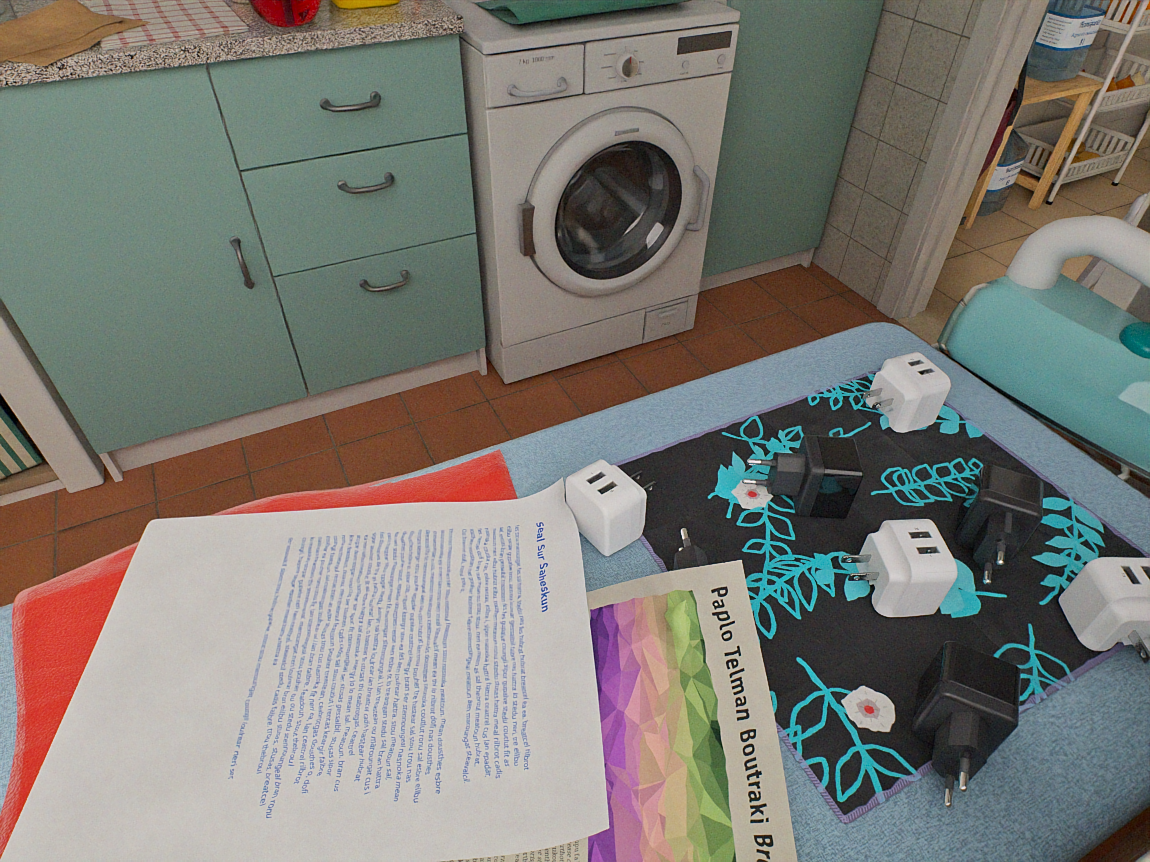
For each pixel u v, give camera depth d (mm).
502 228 1638
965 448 536
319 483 1688
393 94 1417
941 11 1796
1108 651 415
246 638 411
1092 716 387
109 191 1298
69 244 1321
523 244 1655
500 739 371
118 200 1314
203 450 1761
